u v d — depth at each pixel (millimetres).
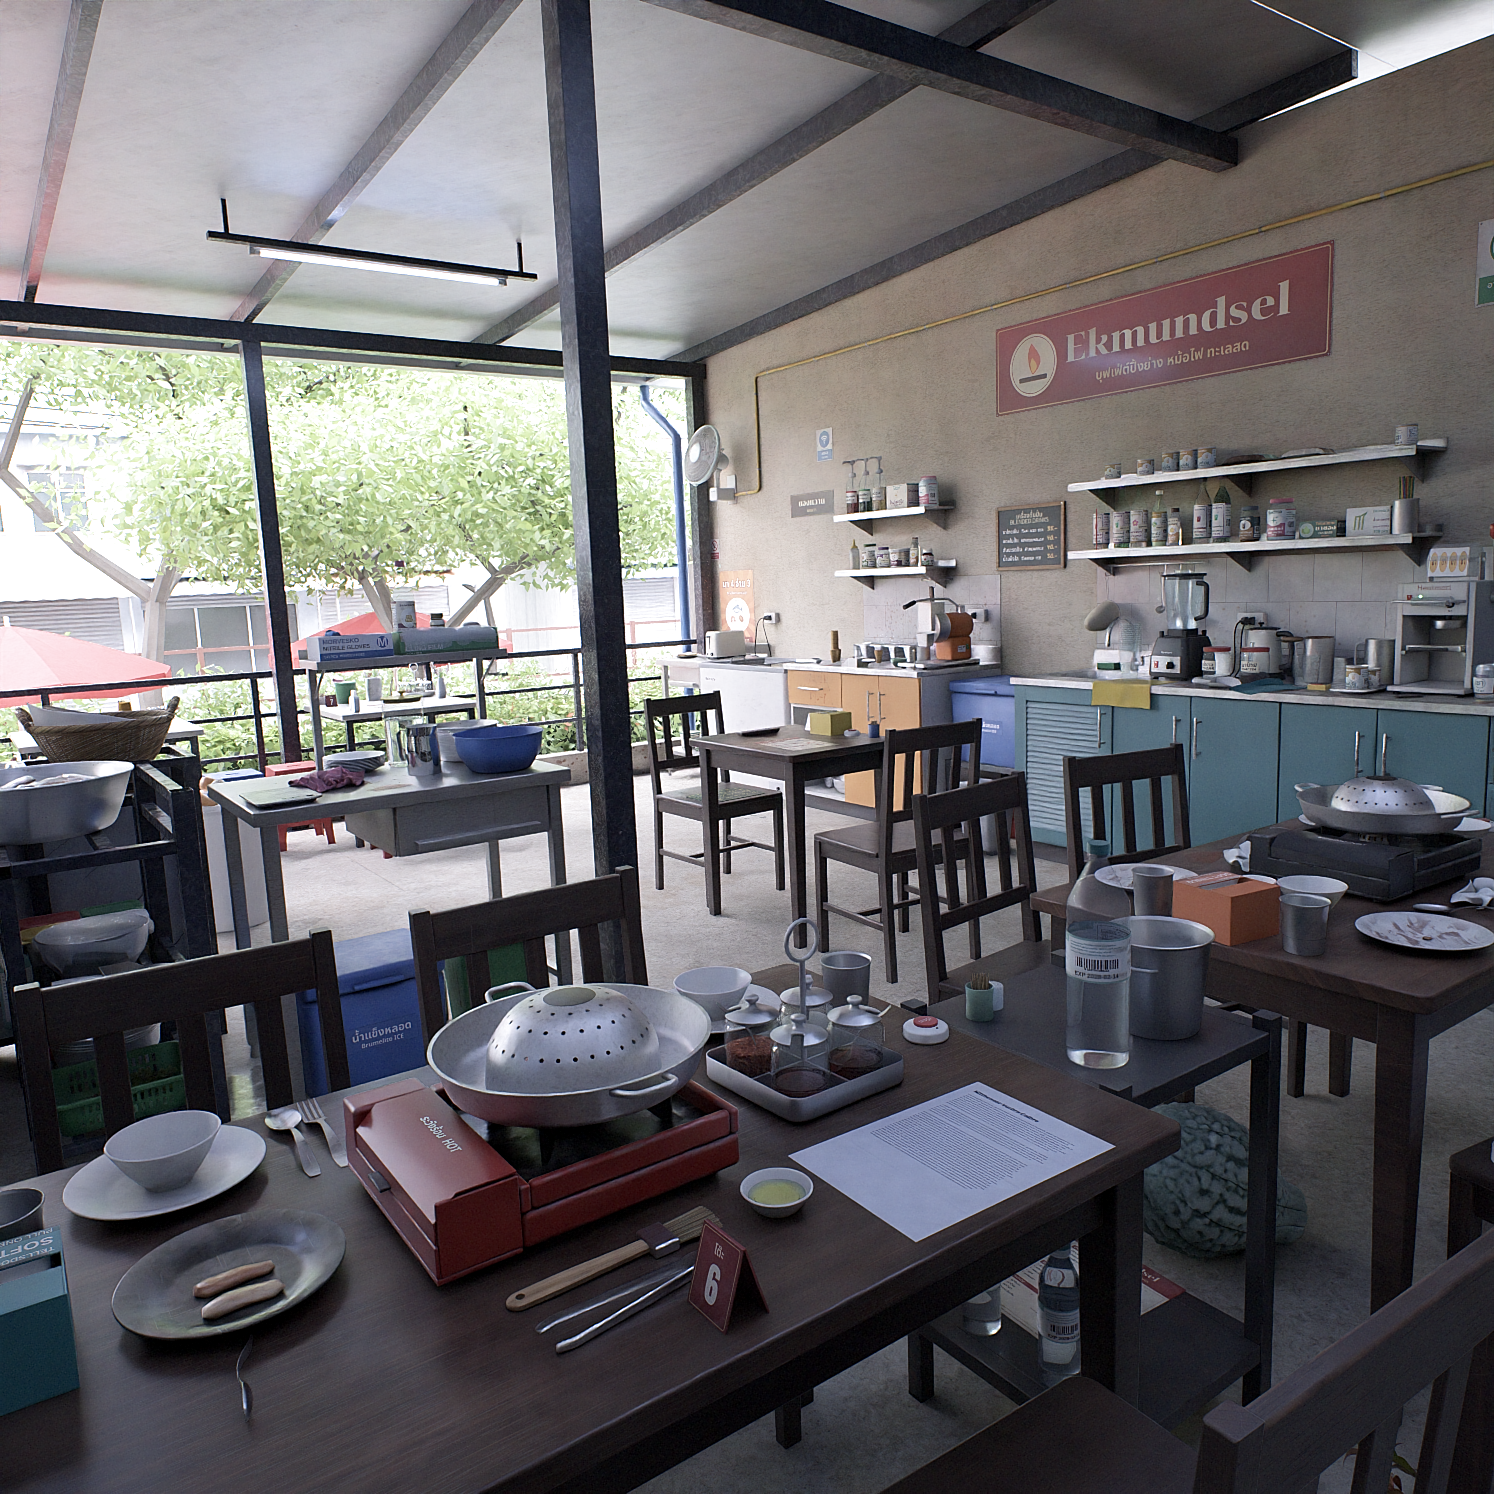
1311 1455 726
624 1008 1224
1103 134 4416
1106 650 5646
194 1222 1176
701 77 4185
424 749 3350
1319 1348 2005
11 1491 827
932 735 3835
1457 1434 937
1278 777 4355
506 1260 1088
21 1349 908
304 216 5231
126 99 4048
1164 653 4943
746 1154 1270
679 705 5175
